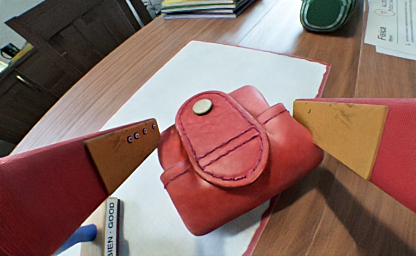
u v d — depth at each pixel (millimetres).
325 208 84
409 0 169
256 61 171
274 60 164
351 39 154
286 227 85
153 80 205
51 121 237
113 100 208
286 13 220
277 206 92
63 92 975
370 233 69
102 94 228
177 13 322
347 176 89
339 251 70
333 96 122
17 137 819
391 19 156
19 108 776
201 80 177
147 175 128
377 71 123
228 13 249
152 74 216
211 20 270
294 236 81
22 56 687
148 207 112
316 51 157
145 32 332
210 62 192
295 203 90
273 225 87
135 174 132
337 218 79
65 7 325
